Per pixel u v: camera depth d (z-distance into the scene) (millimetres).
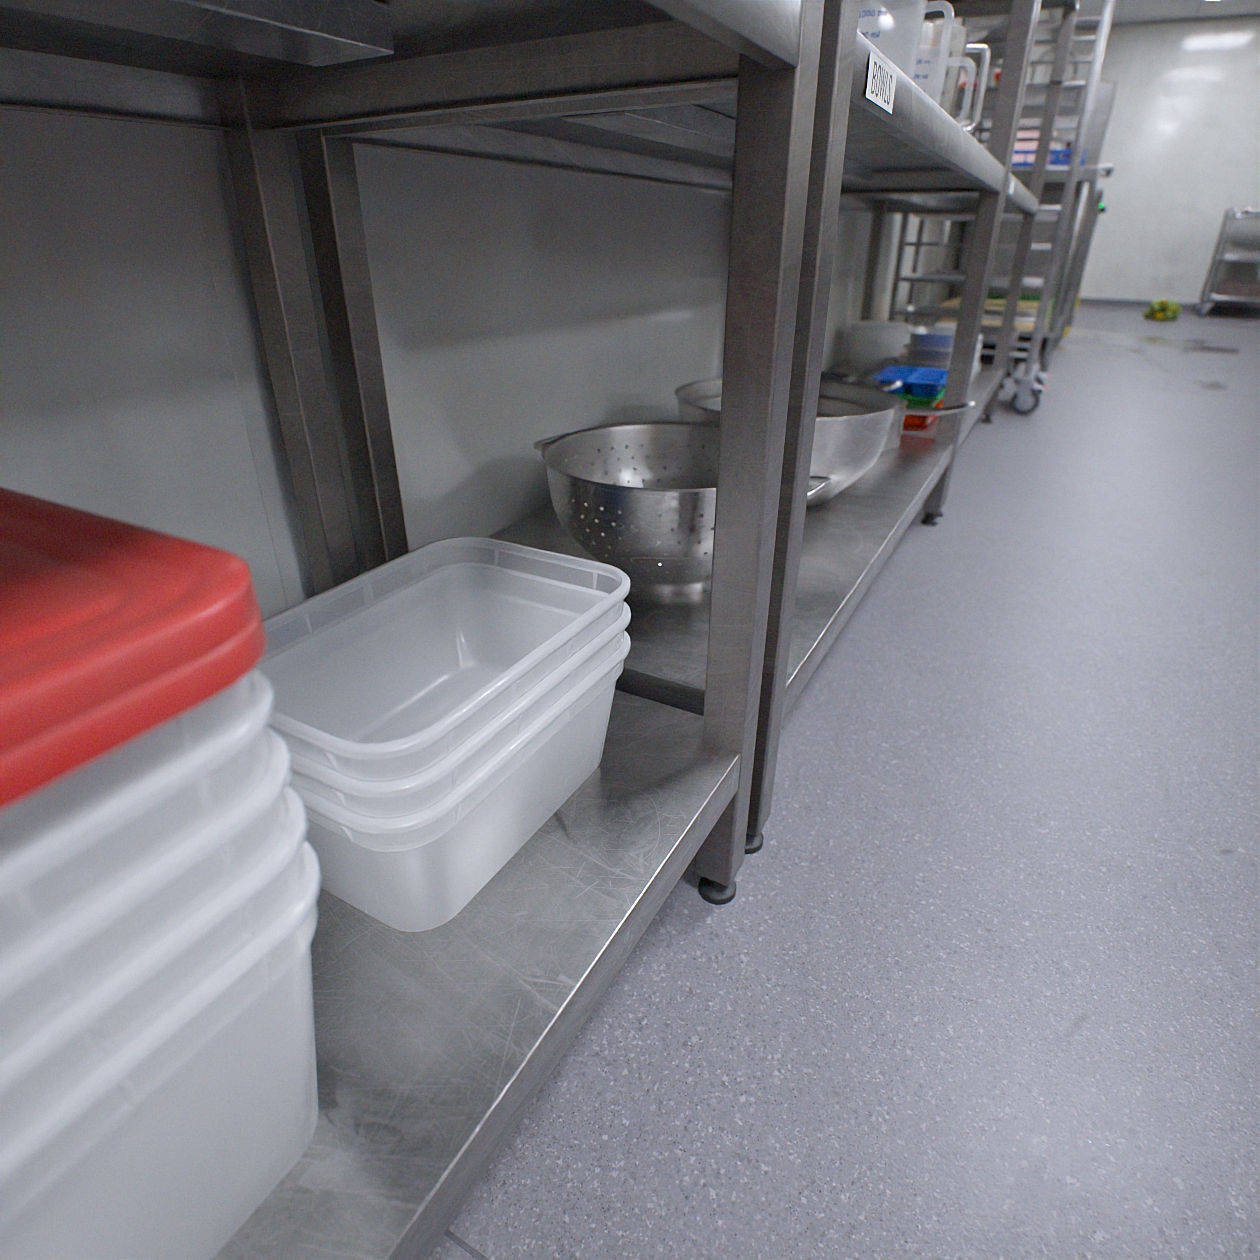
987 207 1392
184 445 702
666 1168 517
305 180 709
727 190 1520
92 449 632
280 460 796
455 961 450
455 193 926
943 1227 483
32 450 593
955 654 1167
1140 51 6673
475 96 547
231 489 755
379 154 815
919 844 800
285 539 825
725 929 702
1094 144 4060
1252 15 6214
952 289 4761
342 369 787
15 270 554
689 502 779
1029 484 1983
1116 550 1562
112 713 198
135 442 662
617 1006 630
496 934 468
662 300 1453
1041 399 3061
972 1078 573
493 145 919
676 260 1466
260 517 792
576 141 1049
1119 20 6556
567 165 1054
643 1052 594
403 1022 414
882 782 892
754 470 524
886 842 803
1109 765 919
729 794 632
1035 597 1354
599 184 1186
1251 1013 617
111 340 625
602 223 1218
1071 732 981
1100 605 1325
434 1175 345
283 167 654
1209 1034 601
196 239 667
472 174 943
